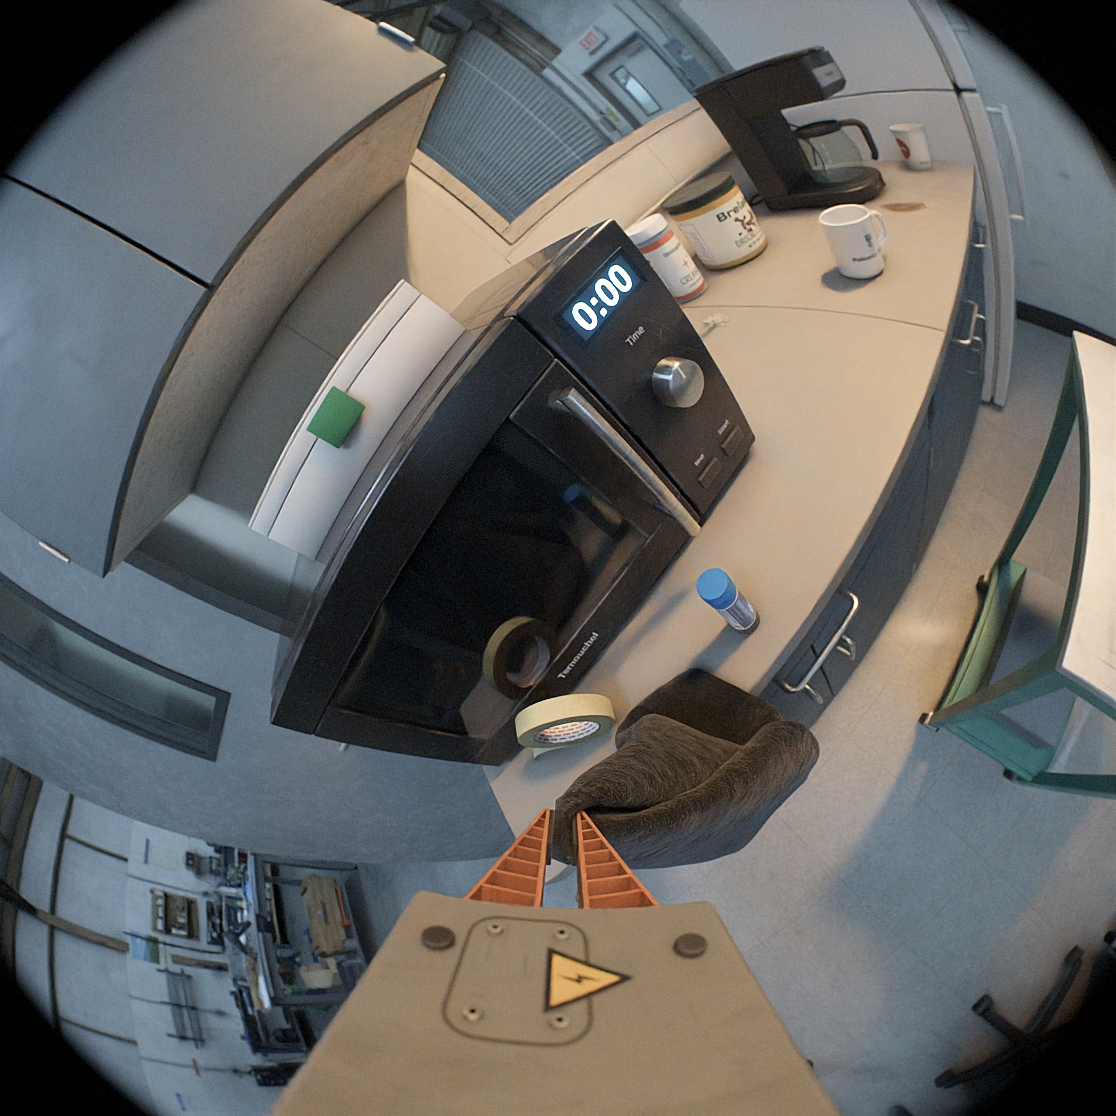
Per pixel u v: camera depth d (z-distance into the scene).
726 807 0.176
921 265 0.269
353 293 0.453
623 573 0.366
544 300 0.212
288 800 0.656
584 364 0.248
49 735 0.248
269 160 0.134
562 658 0.382
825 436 0.329
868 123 0.277
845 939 0.519
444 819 0.967
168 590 0.364
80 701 0.298
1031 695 0.179
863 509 0.278
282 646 0.299
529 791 0.401
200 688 0.444
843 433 0.314
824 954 0.529
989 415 0.722
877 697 0.807
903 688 0.761
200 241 0.145
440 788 0.871
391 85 0.134
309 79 0.091
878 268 0.311
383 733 0.316
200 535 0.491
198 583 0.415
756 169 0.447
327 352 0.484
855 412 0.310
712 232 0.489
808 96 0.207
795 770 0.218
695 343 0.279
